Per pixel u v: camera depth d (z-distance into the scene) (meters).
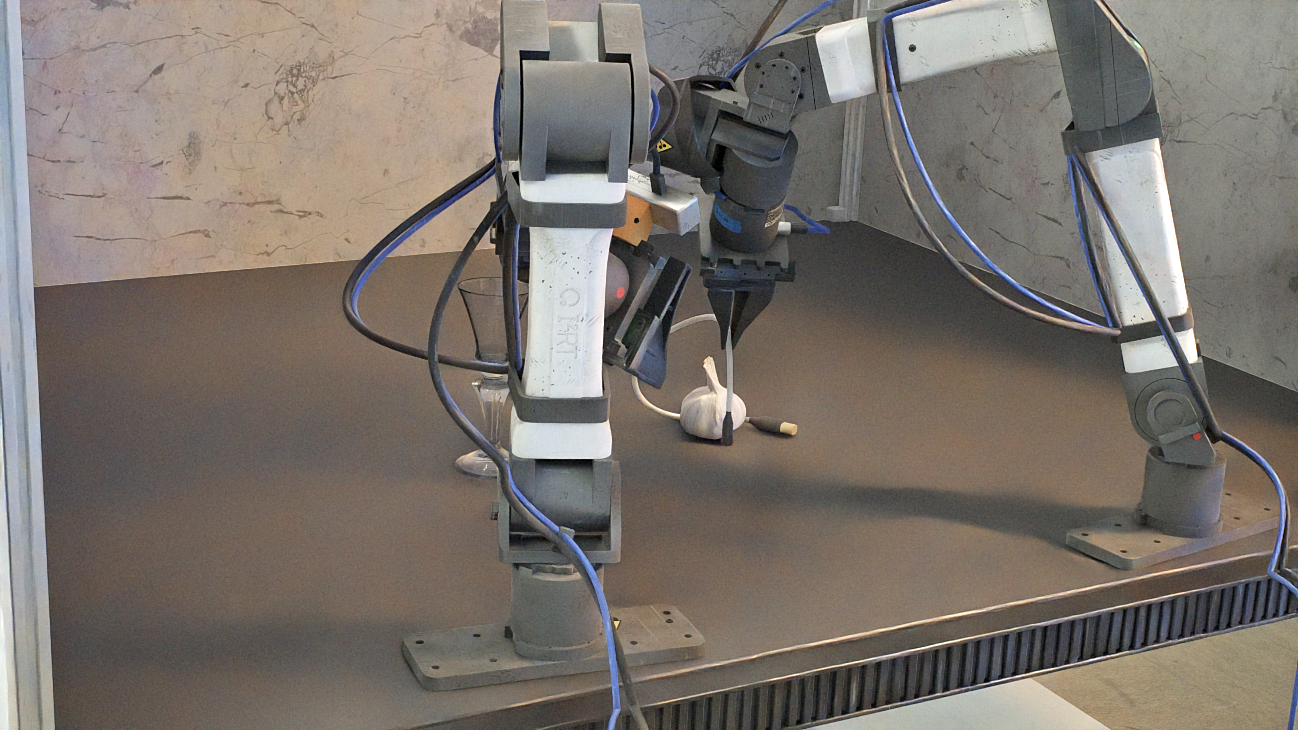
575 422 1.305
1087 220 1.540
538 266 1.263
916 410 1.917
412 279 2.295
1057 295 2.343
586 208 1.244
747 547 1.568
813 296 2.302
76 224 2.199
